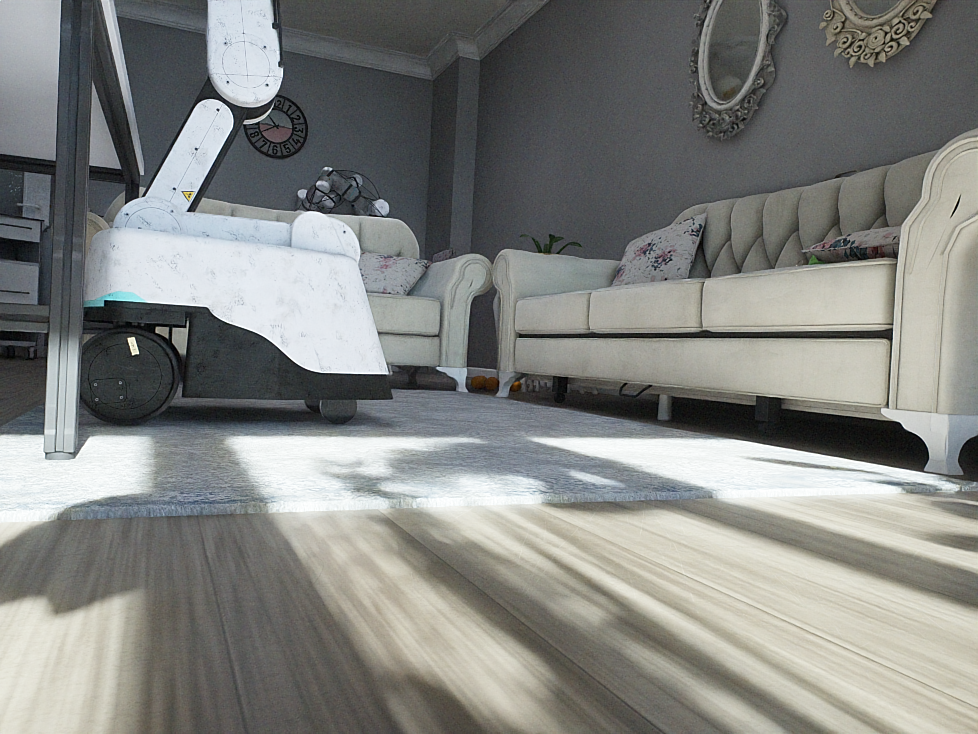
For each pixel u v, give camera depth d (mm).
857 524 943
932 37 2573
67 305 1055
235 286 1542
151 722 369
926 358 1524
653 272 3159
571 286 3414
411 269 3912
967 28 2464
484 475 1104
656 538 808
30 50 1376
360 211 6356
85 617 501
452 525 819
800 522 936
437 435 1602
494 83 5982
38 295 4834
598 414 2619
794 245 2779
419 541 743
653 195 3980
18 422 1458
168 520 777
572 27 4860
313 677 427
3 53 1399
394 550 705
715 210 3203
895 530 919
